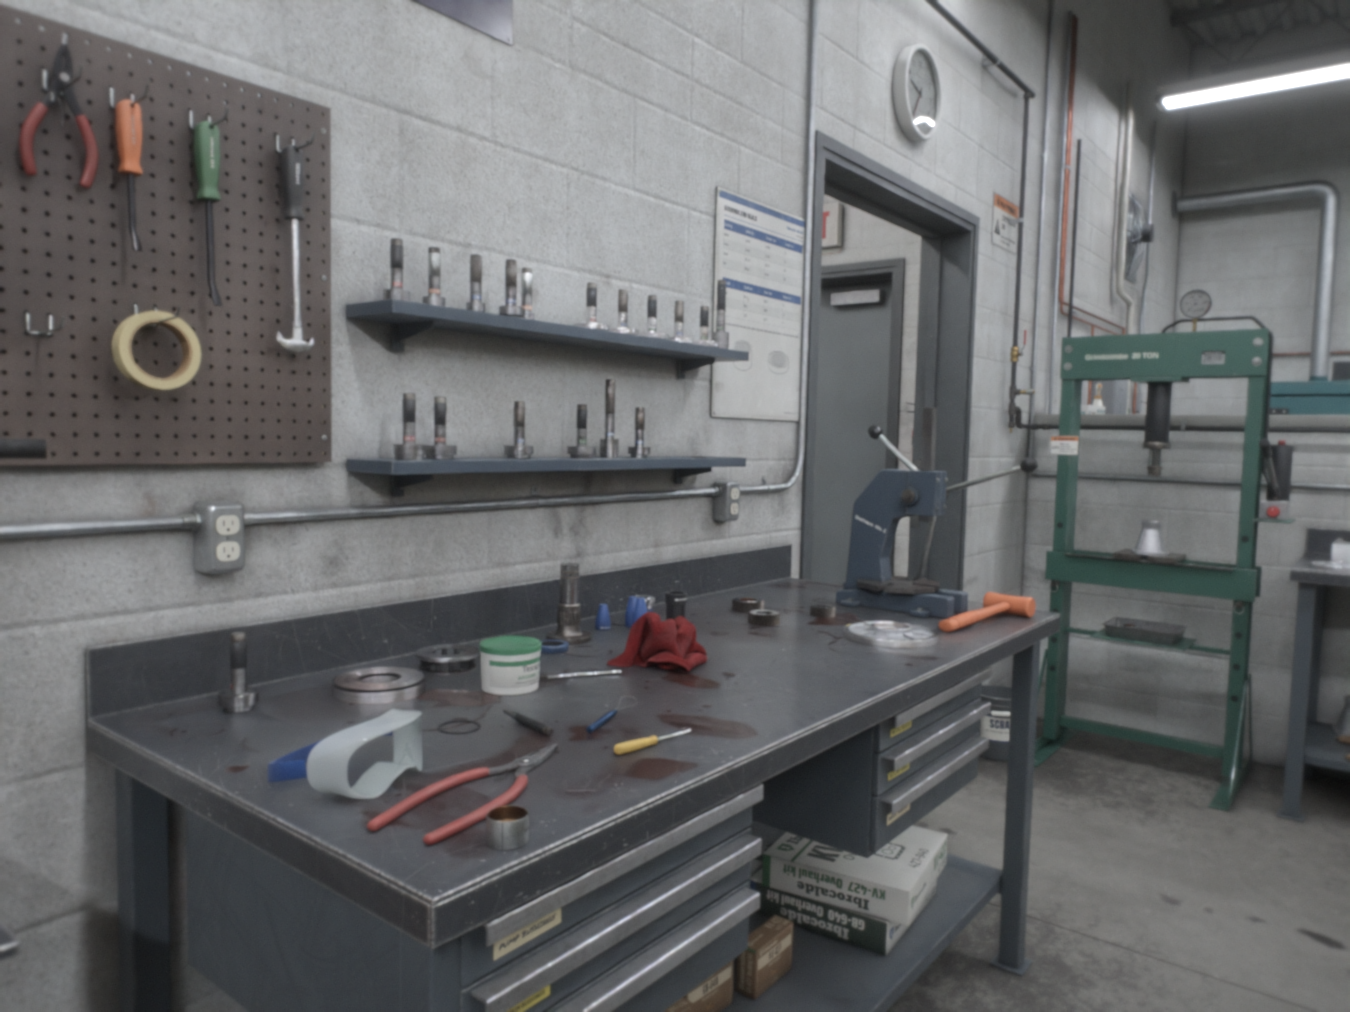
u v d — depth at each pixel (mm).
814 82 2618
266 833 982
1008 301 4004
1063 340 3801
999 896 2646
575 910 1001
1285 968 2313
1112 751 3918
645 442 2171
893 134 3062
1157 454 3650
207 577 1395
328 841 917
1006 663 4278
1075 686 4248
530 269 1769
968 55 3504
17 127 1152
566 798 1038
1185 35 6369
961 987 2201
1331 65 4594
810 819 1659
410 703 1383
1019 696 2240
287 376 1447
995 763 3739
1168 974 2275
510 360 1835
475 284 1660
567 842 936
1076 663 4242
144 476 1317
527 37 1816
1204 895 2679
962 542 3728
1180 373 3543
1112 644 4144
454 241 1711
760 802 1724
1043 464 4295
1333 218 5858
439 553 1727
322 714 1320
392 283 1541
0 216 1144
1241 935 2465
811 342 2709
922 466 2206
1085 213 4814
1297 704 3227
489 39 1745
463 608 1768
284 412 1446
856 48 2837
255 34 1401
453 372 1727
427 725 1282
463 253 1728
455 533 1754
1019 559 4331
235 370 1382
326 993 1025
